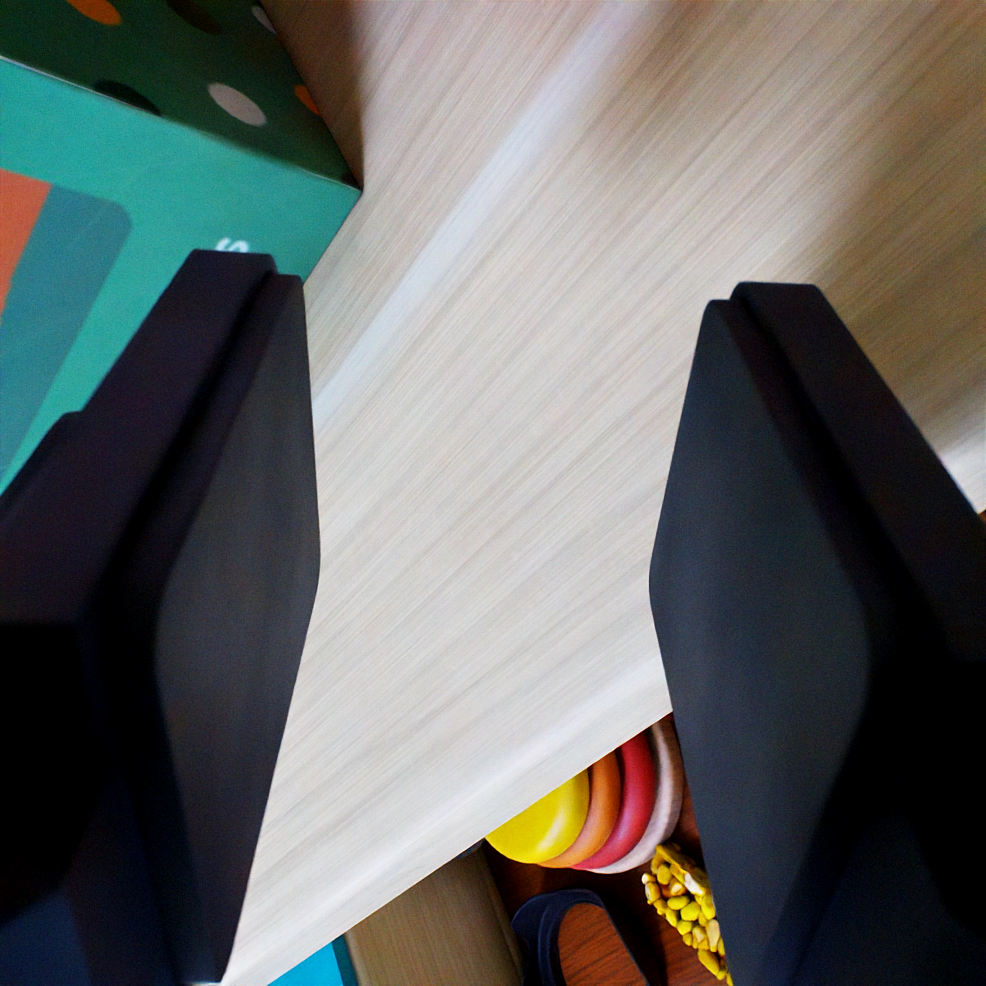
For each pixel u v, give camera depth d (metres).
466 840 0.144
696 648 0.067
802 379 0.055
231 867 0.055
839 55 0.095
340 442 0.150
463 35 0.135
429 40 0.140
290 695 0.072
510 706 0.120
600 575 0.111
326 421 0.153
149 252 0.141
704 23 0.106
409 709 0.134
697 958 0.570
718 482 0.064
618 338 0.111
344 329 0.151
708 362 0.068
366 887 0.142
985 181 0.084
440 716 0.129
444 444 0.132
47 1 0.126
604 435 0.112
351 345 0.149
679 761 0.581
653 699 0.114
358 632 0.143
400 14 0.145
